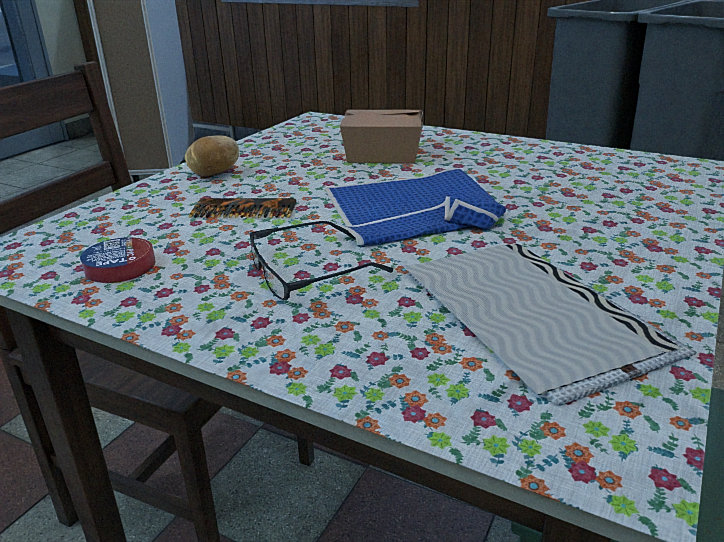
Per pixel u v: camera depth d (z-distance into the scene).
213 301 0.646
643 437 0.459
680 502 0.406
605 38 1.853
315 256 0.733
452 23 2.771
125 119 2.846
